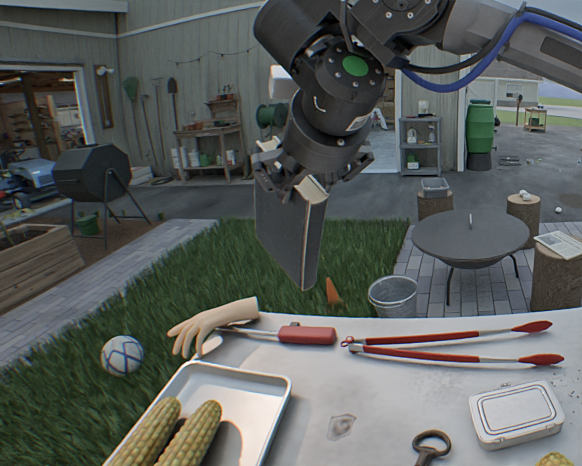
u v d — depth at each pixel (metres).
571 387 0.448
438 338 0.507
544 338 0.556
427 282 2.061
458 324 0.569
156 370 0.752
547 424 0.353
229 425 0.245
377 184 4.036
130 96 2.688
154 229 1.894
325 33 0.180
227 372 0.310
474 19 0.189
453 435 0.345
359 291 1.720
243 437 0.240
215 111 3.462
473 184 4.362
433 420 0.363
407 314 1.529
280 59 0.169
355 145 0.235
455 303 1.884
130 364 0.643
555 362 0.488
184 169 3.191
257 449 0.234
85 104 1.945
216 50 3.185
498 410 0.368
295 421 0.298
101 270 1.117
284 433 0.274
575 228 3.174
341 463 0.265
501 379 0.454
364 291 1.723
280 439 0.263
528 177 4.934
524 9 0.189
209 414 0.223
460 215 2.181
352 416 0.337
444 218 2.114
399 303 1.456
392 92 10.885
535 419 0.359
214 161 3.738
